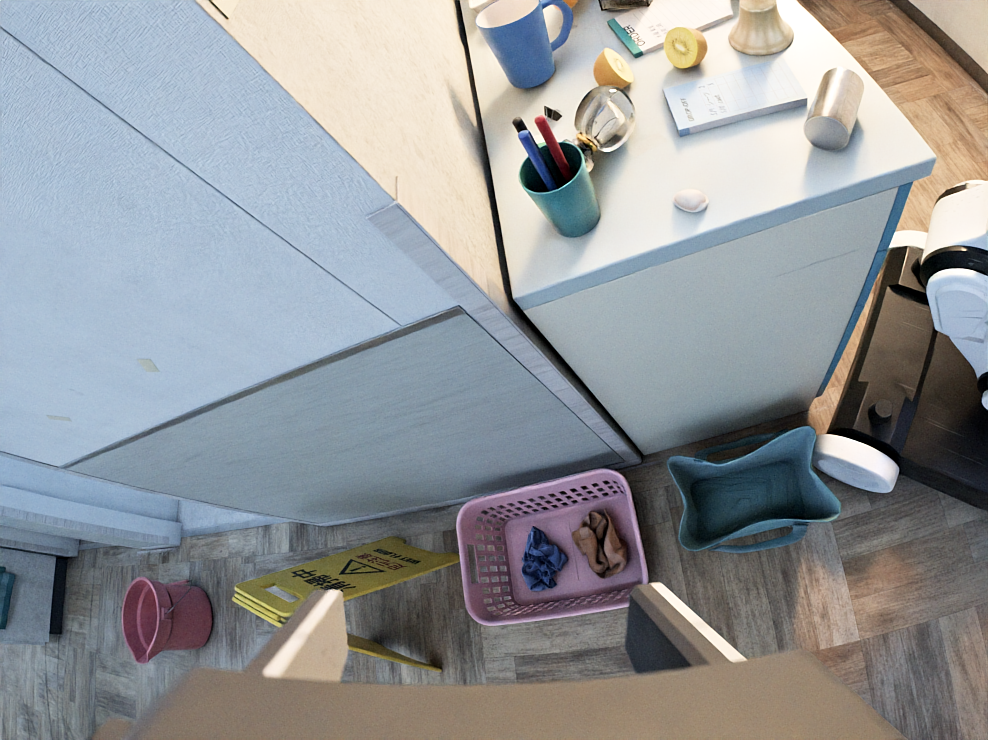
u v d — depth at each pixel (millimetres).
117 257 371
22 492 1377
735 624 981
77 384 558
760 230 464
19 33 192
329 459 921
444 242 427
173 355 526
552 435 924
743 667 58
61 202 305
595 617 1129
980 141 1045
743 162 466
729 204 458
